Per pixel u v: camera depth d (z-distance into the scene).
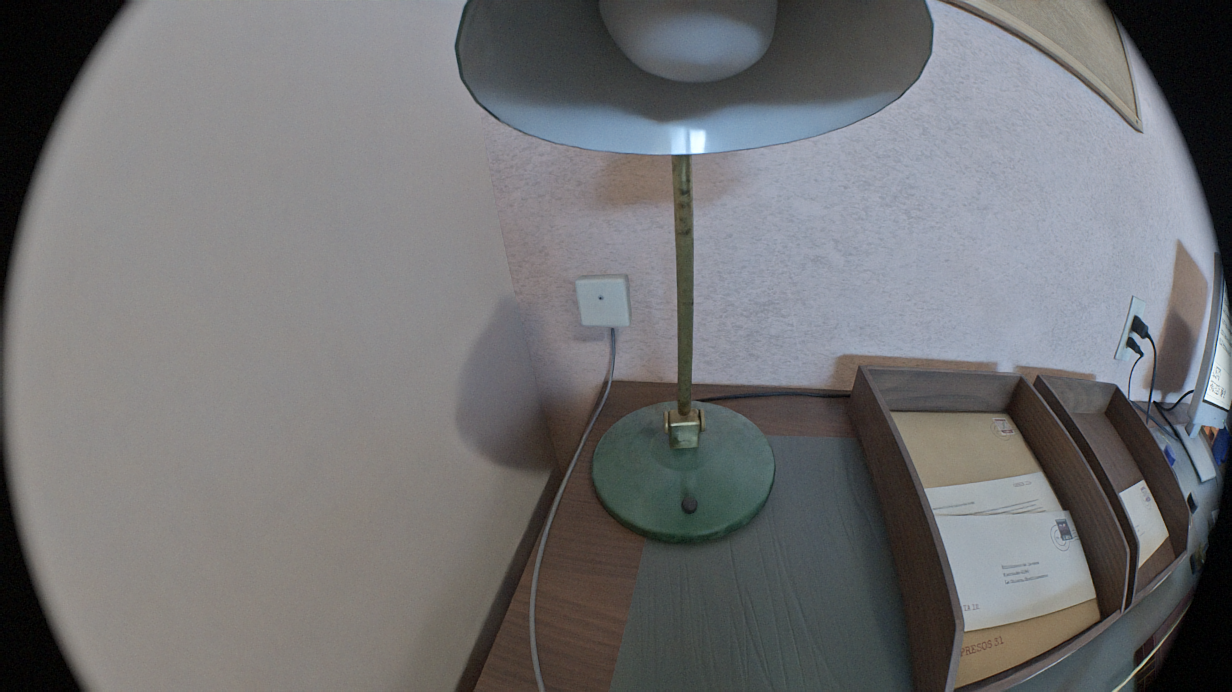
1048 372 0.307
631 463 0.333
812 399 0.407
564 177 0.362
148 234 0.071
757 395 0.422
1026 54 0.116
